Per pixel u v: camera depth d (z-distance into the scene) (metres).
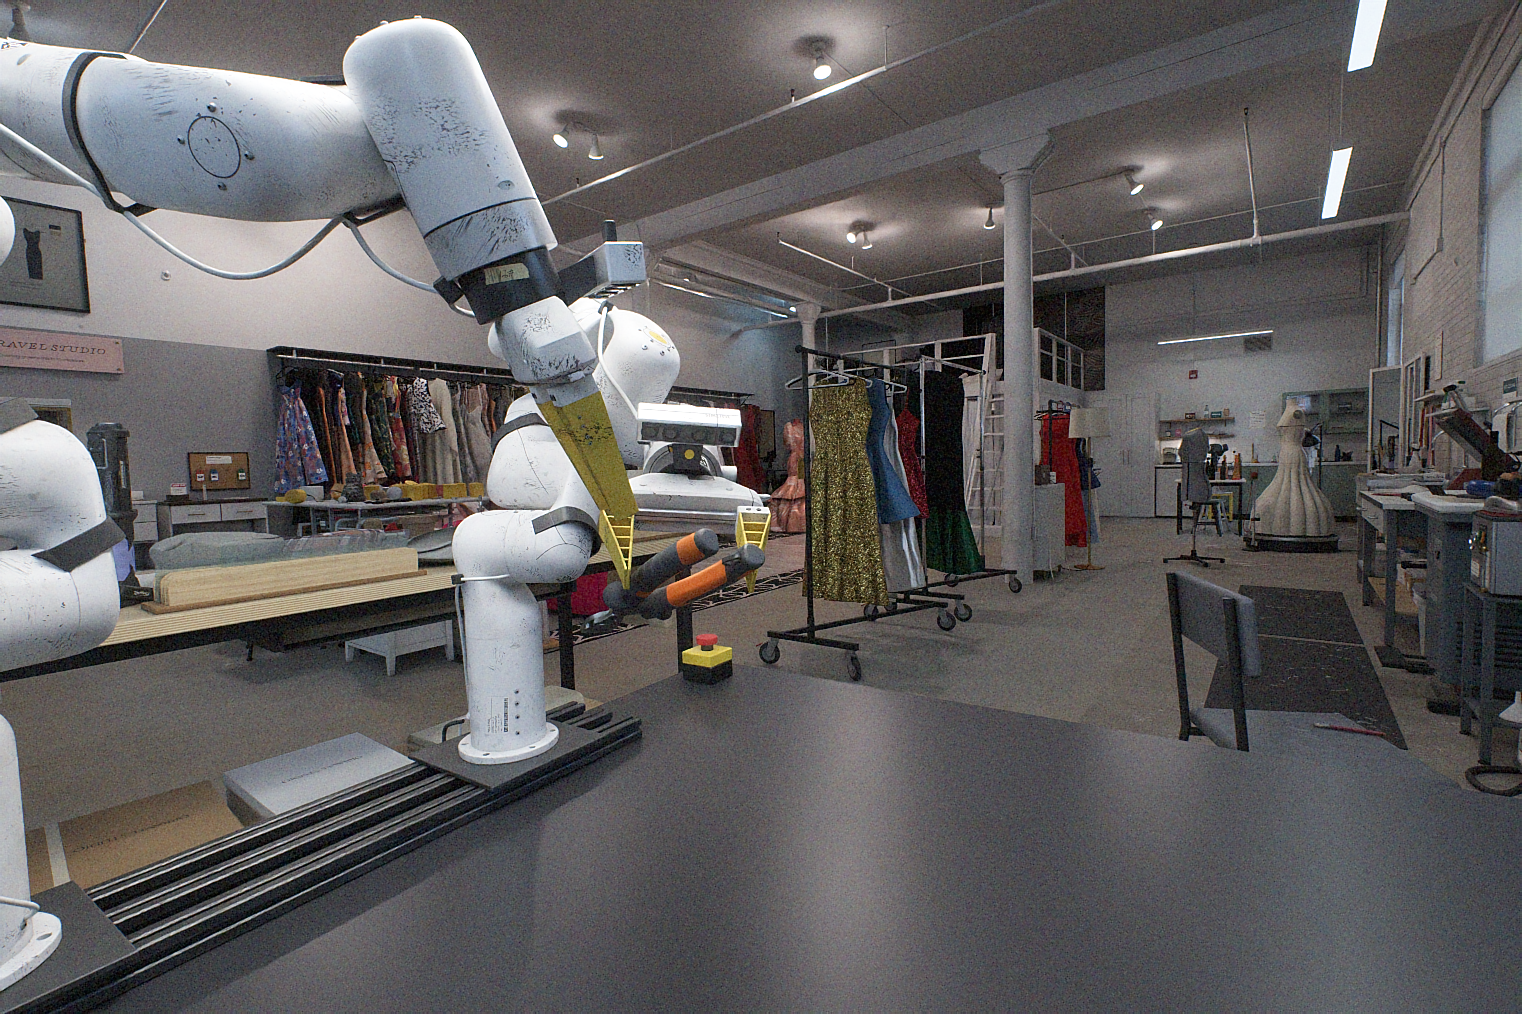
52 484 0.560
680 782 0.885
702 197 7.938
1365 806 0.783
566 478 0.896
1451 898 0.621
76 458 0.576
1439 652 3.035
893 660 3.929
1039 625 4.645
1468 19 4.419
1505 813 0.760
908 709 1.121
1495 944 0.562
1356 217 9.224
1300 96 6.006
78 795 2.515
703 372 12.350
